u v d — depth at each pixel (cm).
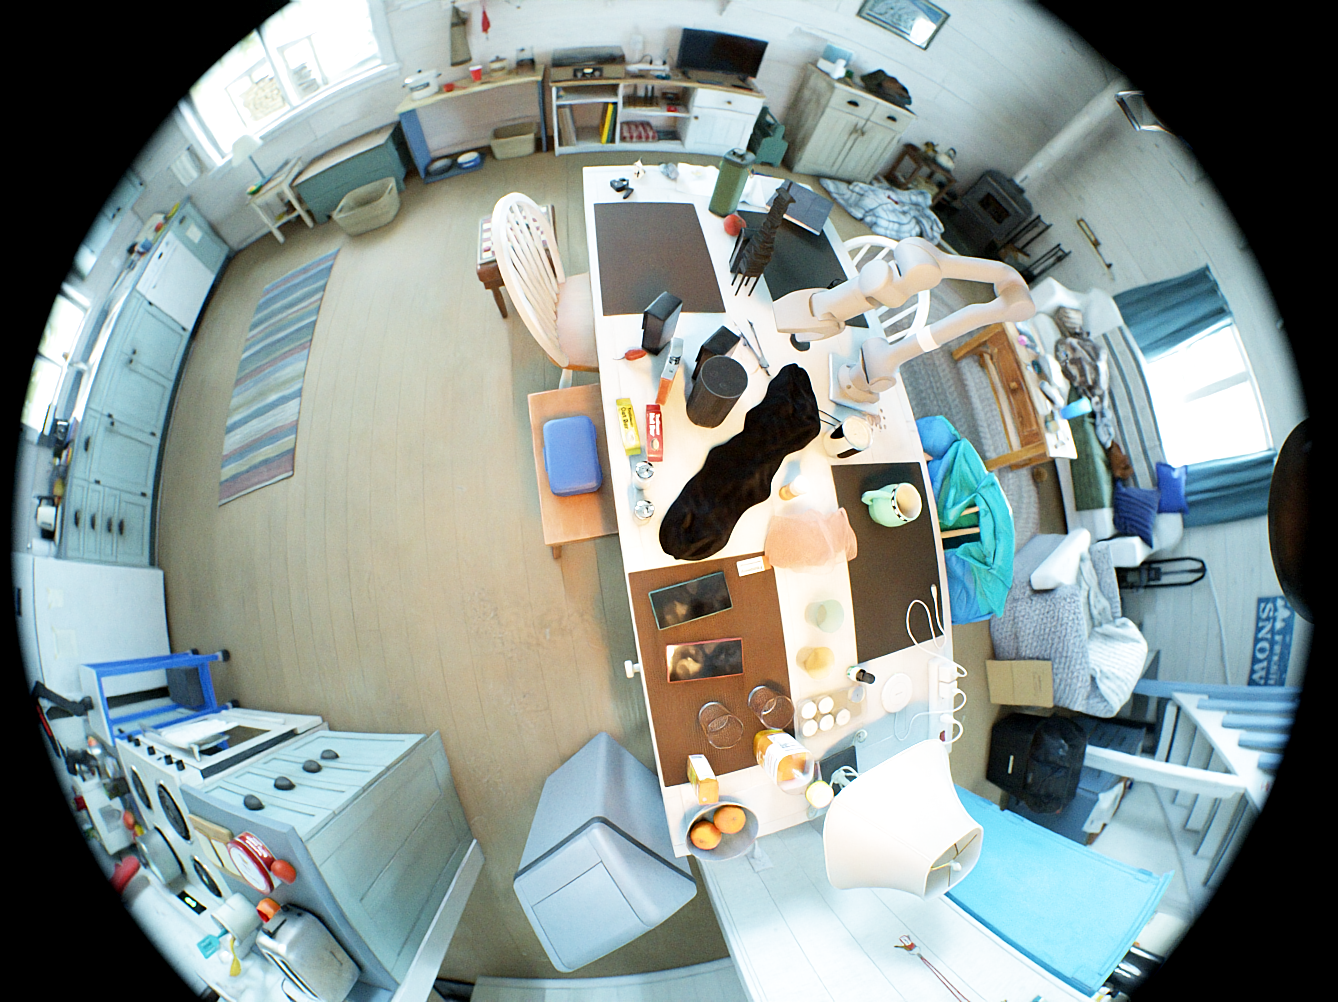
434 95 94.3
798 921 70.3
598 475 96.9
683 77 120.8
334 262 139.8
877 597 78.3
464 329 147.3
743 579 74.4
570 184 164.8
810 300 60.2
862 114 127.0
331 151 99.8
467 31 61.6
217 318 121.0
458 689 131.8
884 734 75.6
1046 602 128.9
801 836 111.3
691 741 69.6
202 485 115.1
